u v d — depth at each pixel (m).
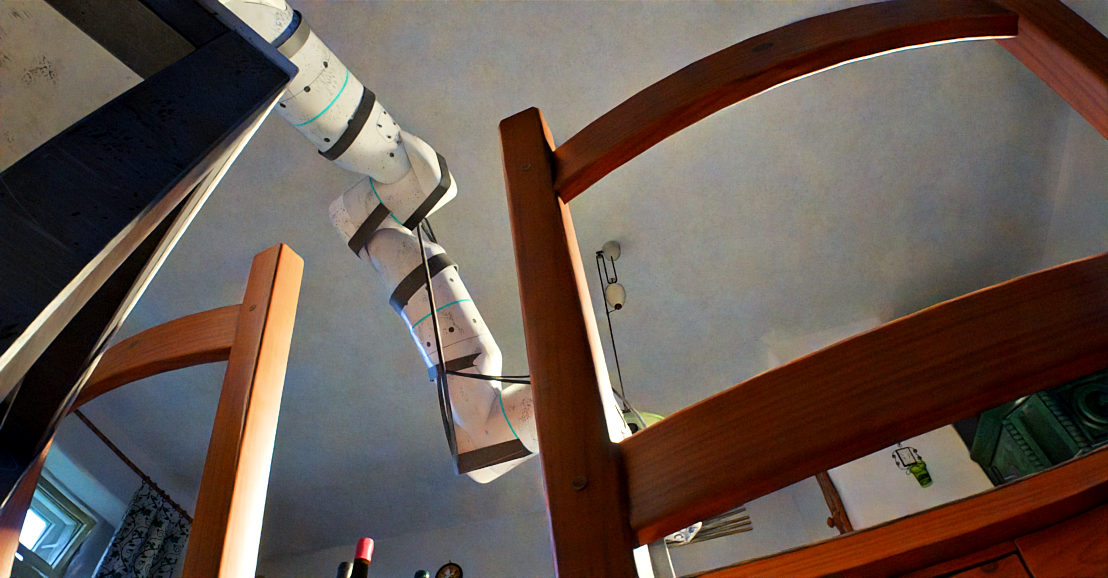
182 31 0.254
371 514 3.221
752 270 2.306
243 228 2.142
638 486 0.261
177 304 2.341
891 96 1.895
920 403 0.212
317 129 0.735
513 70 1.835
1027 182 2.086
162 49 0.257
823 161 2.036
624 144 0.378
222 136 0.232
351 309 2.376
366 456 2.923
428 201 0.850
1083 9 1.664
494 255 2.238
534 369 0.315
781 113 1.931
